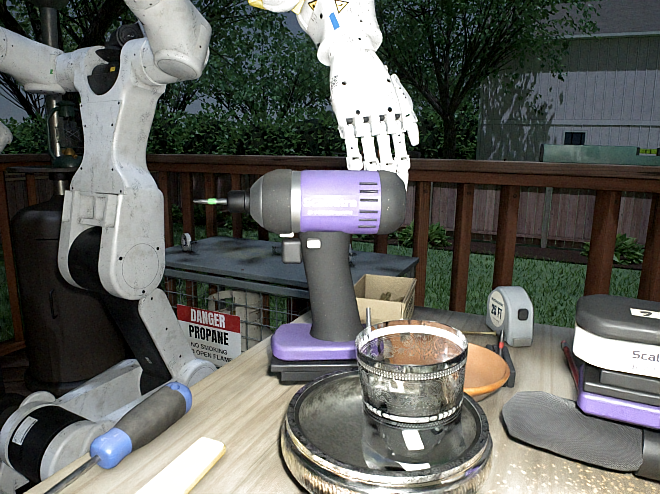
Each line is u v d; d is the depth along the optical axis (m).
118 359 2.107
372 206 0.412
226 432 0.421
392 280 0.752
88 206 1.072
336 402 0.420
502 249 1.551
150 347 1.161
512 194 1.500
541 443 0.354
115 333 2.077
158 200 1.064
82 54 1.035
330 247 0.430
